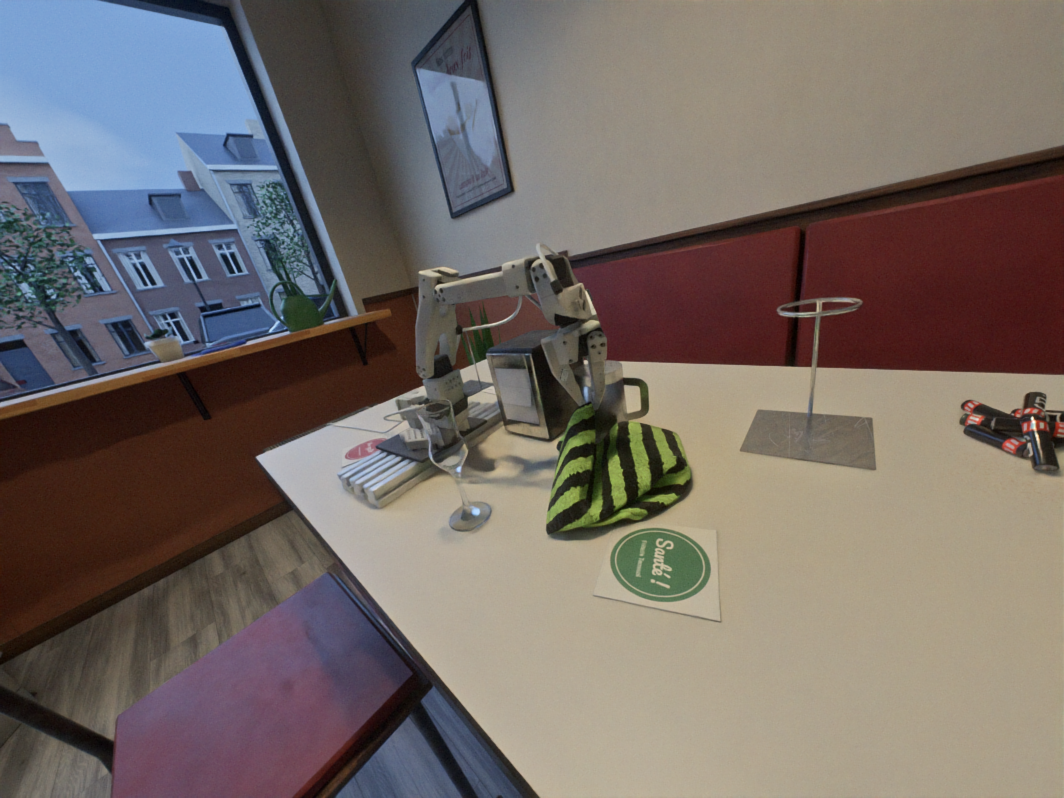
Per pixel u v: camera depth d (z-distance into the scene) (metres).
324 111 1.955
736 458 0.425
